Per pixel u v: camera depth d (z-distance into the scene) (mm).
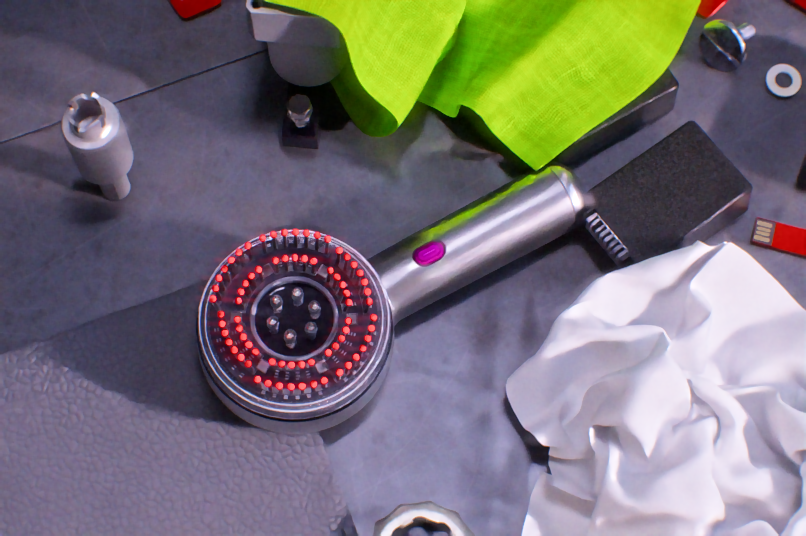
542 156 731
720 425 693
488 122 734
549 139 733
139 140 762
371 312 691
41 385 718
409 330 731
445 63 771
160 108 767
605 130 741
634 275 700
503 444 714
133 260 742
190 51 778
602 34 736
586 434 705
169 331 726
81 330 726
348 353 685
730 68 765
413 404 720
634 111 741
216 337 685
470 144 762
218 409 715
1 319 732
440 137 763
